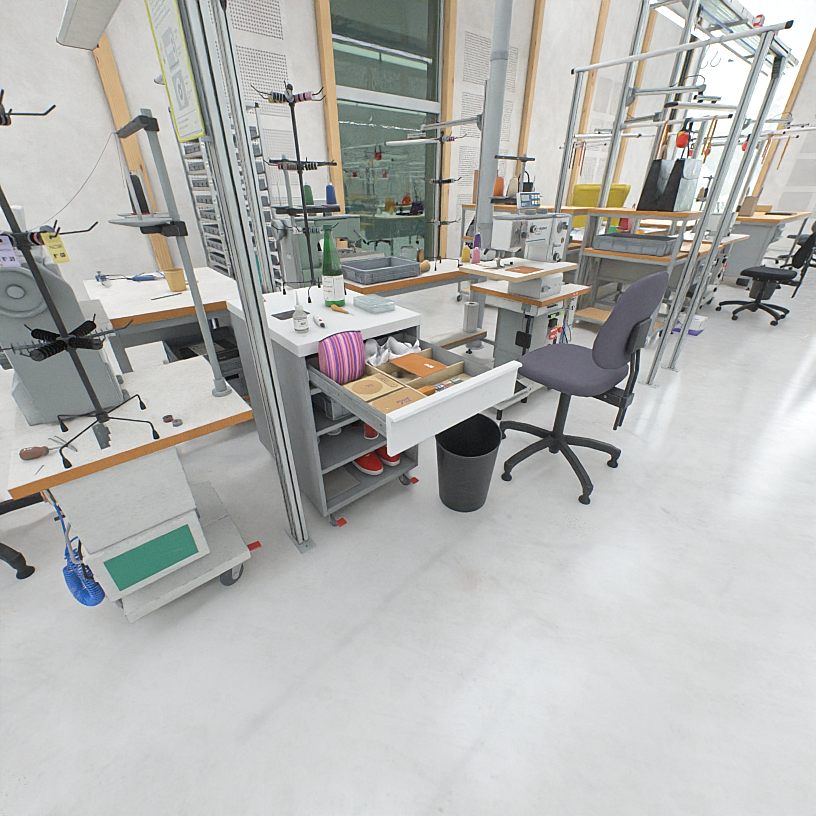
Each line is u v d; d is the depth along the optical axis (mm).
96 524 1002
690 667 1144
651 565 1451
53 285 950
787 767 947
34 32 2661
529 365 1693
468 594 1348
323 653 1178
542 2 5216
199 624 1255
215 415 1110
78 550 1076
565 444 1870
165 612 1291
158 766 948
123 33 2929
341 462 1488
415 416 940
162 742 989
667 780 926
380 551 1507
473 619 1270
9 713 1043
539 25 5327
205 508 1516
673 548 1520
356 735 1002
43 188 2959
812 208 8015
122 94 2980
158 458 1042
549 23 5546
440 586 1375
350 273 2125
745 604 1316
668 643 1204
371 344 1382
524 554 1495
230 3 3258
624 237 3609
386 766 948
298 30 3637
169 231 931
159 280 2242
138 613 1161
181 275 1987
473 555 1491
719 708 1054
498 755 967
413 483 1748
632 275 3668
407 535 1576
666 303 4321
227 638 1217
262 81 3603
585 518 1657
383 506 1719
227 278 2292
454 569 1436
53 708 1053
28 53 2678
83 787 915
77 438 1009
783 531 1595
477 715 1040
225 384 1218
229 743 987
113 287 2087
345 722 1026
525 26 5296
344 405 1122
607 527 1613
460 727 1017
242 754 968
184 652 1180
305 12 3620
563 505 1725
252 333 1118
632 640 1212
